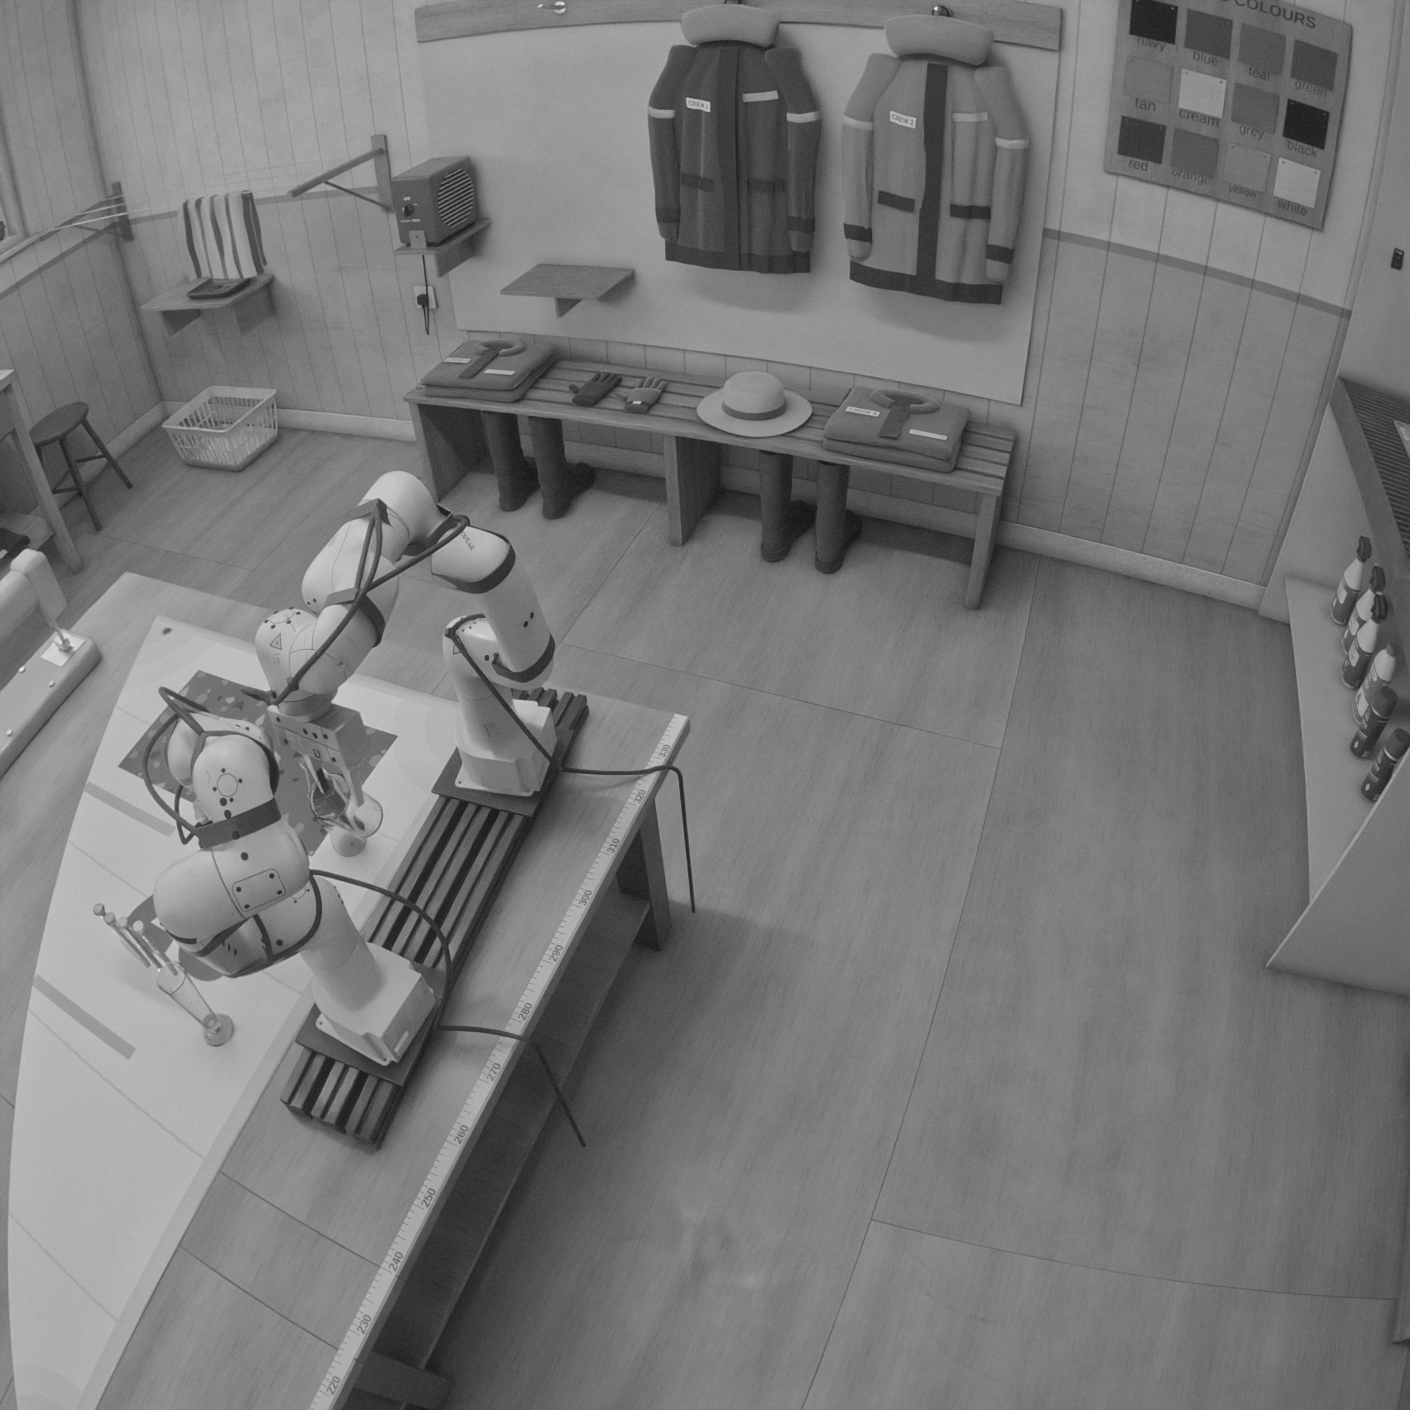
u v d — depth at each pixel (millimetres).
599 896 1428
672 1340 1461
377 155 2675
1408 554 1612
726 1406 1369
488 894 1377
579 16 2198
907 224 2280
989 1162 1691
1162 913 2067
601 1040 1897
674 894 2147
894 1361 1421
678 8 2117
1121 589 2869
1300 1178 1581
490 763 1443
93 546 3210
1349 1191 1538
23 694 1665
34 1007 1215
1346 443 2057
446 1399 1351
